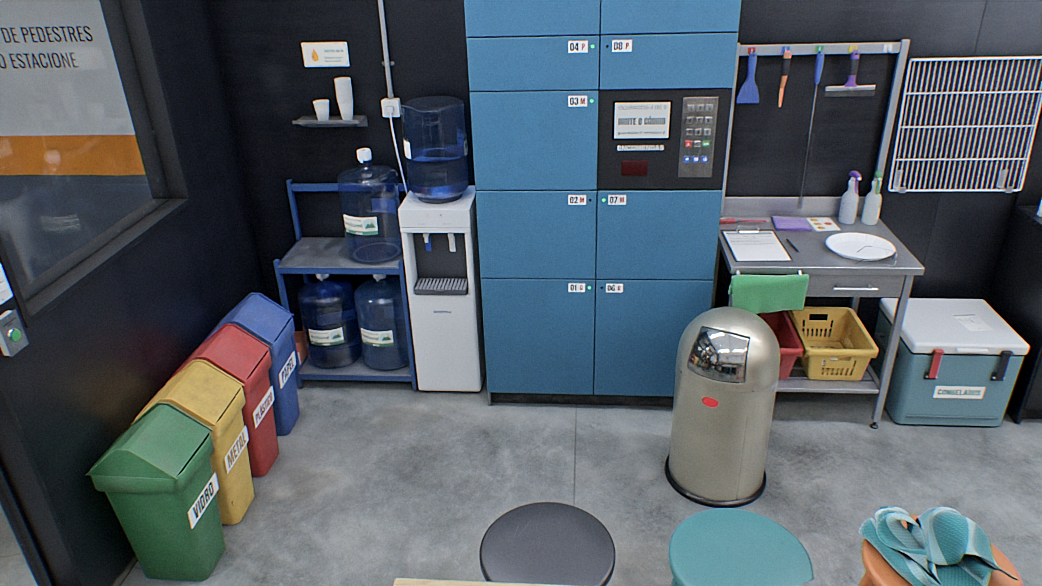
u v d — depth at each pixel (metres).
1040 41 3.054
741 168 3.396
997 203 3.371
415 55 3.289
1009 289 3.389
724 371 2.680
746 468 2.876
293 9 3.244
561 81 2.840
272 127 3.494
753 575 1.720
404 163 3.520
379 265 3.412
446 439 3.367
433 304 3.451
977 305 3.423
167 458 2.459
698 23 2.705
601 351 3.368
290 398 3.418
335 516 2.962
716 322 2.741
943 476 3.053
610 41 2.759
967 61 3.111
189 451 2.528
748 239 3.230
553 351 3.389
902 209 3.420
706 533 1.837
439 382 3.648
